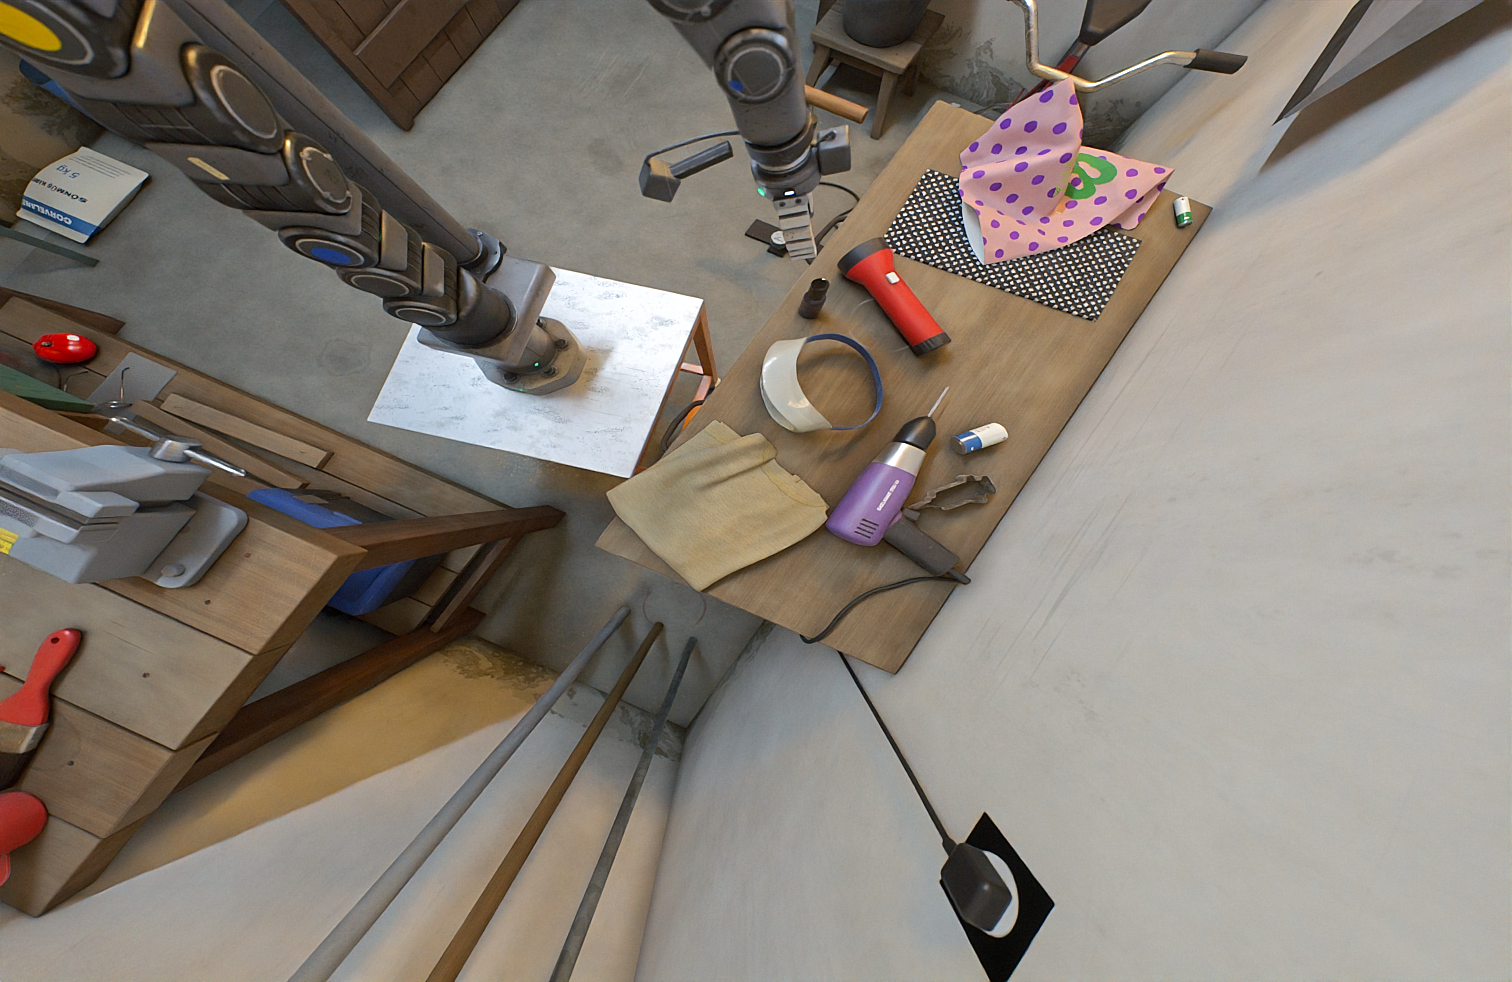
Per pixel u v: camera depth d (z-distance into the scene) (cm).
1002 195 59.8
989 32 130.5
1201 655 28.9
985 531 57.9
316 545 51.3
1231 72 76.9
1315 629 24.9
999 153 59.3
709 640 133.4
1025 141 56.4
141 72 21.2
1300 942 18.9
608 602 134.1
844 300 60.7
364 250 35.4
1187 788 25.2
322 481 115.0
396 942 57.5
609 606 134.0
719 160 30.9
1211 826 23.4
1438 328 29.3
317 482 115.0
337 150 36.6
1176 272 61.1
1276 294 43.1
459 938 49.7
